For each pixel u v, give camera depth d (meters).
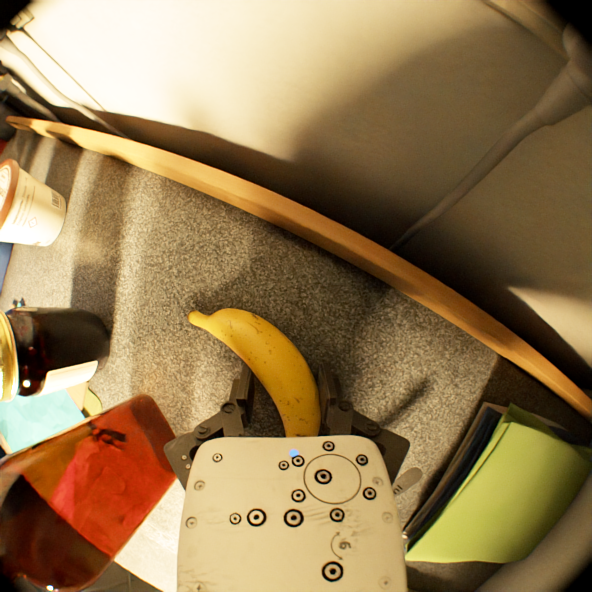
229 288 0.209
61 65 0.123
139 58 0.115
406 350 0.198
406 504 0.192
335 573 0.054
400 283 0.179
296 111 0.134
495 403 0.190
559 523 0.143
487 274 0.190
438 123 0.090
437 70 0.064
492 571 0.173
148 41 0.096
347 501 0.082
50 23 0.060
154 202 0.217
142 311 0.214
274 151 0.196
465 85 0.063
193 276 0.212
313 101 0.119
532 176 0.078
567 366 0.223
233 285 0.209
